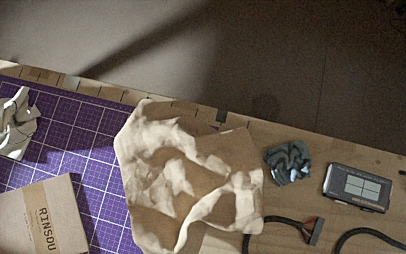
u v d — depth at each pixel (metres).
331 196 0.534
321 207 0.547
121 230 0.544
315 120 1.459
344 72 1.516
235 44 1.565
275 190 0.558
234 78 1.520
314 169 0.564
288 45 1.558
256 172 0.551
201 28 1.592
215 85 1.514
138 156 0.550
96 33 1.605
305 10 1.608
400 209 0.539
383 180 0.537
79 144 0.584
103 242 0.539
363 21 1.588
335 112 1.466
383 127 1.441
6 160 0.580
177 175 0.555
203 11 1.618
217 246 0.537
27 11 1.664
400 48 1.545
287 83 1.508
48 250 0.532
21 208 0.552
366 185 0.535
